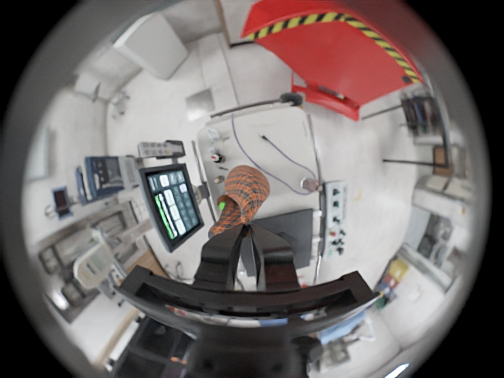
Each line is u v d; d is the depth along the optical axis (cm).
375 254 138.6
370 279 157.9
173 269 177.0
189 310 5.2
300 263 52.7
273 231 49.3
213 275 5.4
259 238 8.3
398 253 126.2
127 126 122.9
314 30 19.9
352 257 142.3
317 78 59.2
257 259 9.4
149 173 29.4
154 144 30.6
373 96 43.4
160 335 29.8
